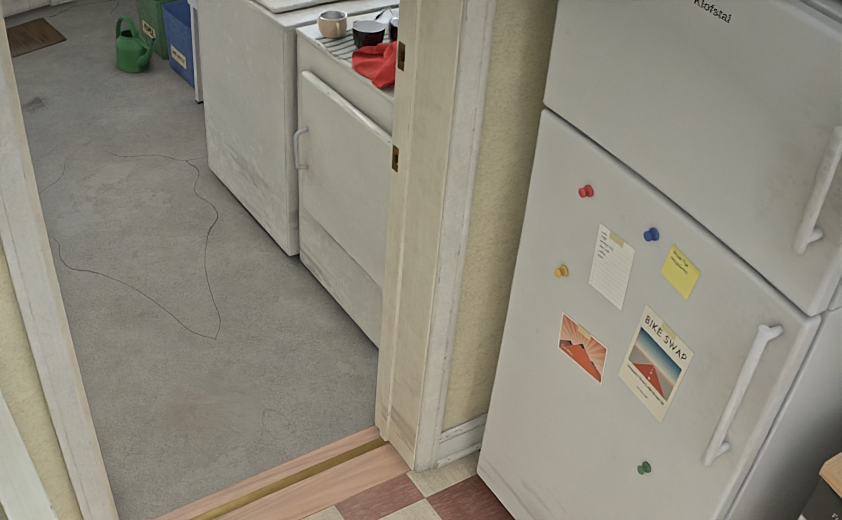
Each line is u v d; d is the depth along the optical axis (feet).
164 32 13.457
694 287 5.226
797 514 7.111
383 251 8.548
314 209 9.468
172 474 8.880
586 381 6.628
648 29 4.552
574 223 5.969
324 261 10.081
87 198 11.538
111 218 11.262
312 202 9.438
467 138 6.087
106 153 12.188
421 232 6.940
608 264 5.843
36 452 6.287
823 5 3.721
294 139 8.822
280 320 10.138
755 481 5.874
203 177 11.784
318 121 8.533
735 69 4.171
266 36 8.727
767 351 4.904
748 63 4.077
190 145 12.269
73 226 11.178
